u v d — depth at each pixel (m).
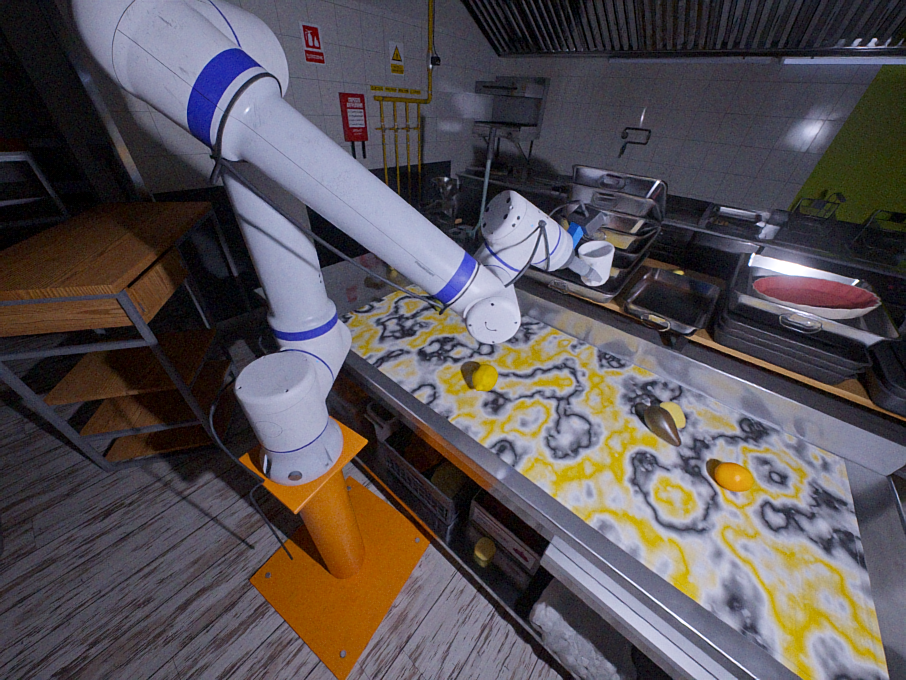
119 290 1.085
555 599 0.930
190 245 2.014
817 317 0.833
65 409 1.801
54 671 1.017
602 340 1.151
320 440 0.766
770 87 2.314
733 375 0.937
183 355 1.534
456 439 0.817
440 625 1.164
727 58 2.345
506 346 1.141
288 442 0.701
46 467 1.534
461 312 0.556
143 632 1.101
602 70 2.880
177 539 1.329
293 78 2.057
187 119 0.383
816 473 0.802
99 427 1.440
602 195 1.074
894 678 0.510
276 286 0.673
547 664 1.101
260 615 1.155
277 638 1.110
